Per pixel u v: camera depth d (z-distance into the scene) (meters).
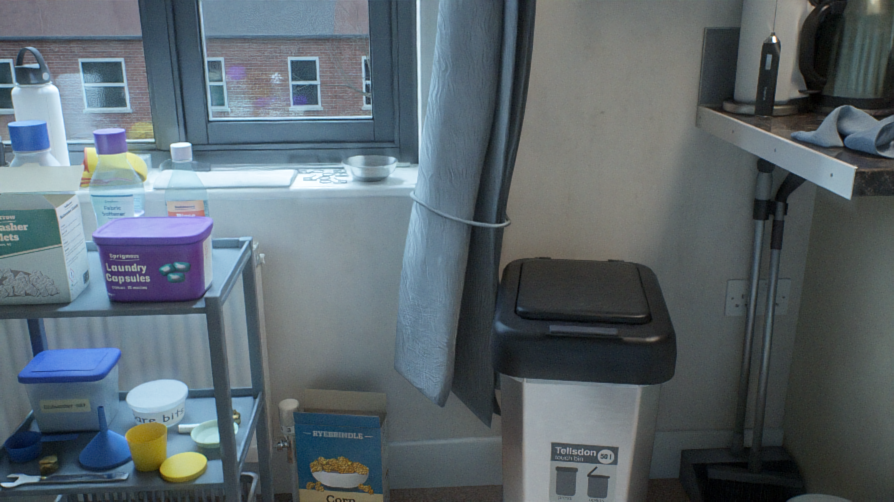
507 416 1.416
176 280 1.206
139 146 1.872
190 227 1.230
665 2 1.638
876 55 1.517
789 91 1.590
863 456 1.620
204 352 1.713
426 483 1.940
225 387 1.241
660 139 1.727
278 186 1.693
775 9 1.485
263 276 1.767
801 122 1.503
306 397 1.786
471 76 1.519
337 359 1.840
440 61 1.542
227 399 1.248
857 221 1.623
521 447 1.405
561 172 1.736
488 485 1.952
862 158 1.194
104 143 1.322
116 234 1.196
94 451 1.338
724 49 1.668
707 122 1.651
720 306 1.859
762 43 1.550
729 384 1.924
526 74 1.475
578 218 1.771
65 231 1.201
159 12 1.773
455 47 1.522
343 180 1.731
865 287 1.600
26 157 1.319
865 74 1.529
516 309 1.433
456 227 1.585
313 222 1.736
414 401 1.886
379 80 1.865
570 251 1.794
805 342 1.845
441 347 1.599
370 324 1.818
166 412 1.441
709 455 1.921
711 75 1.683
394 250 1.767
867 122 1.274
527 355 1.319
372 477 1.744
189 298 1.220
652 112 1.707
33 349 1.498
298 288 1.781
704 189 1.768
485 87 1.513
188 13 1.794
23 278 1.197
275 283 1.774
